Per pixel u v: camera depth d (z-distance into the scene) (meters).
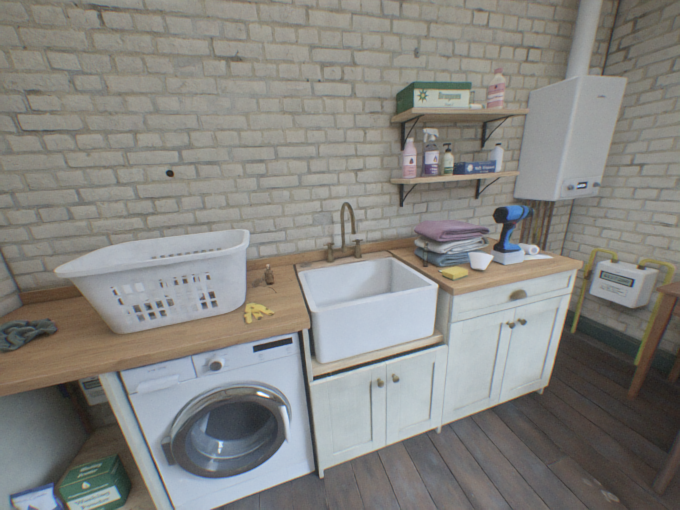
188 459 0.910
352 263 1.423
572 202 1.983
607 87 1.386
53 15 0.919
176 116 1.106
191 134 1.140
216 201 1.247
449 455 1.221
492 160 1.440
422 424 1.237
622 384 1.544
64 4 0.921
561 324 1.339
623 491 1.051
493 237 1.838
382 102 1.345
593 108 1.399
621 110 1.645
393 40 1.272
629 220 1.680
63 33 0.938
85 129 1.034
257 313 0.921
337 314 0.968
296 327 0.867
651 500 1.018
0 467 0.936
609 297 1.714
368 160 1.410
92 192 1.098
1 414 0.963
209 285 1.163
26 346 0.817
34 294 1.120
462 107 1.252
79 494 0.967
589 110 1.395
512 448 1.235
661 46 1.450
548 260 1.256
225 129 1.175
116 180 1.110
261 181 1.283
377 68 1.291
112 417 1.403
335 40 1.199
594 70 1.637
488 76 1.474
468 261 1.288
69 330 0.895
